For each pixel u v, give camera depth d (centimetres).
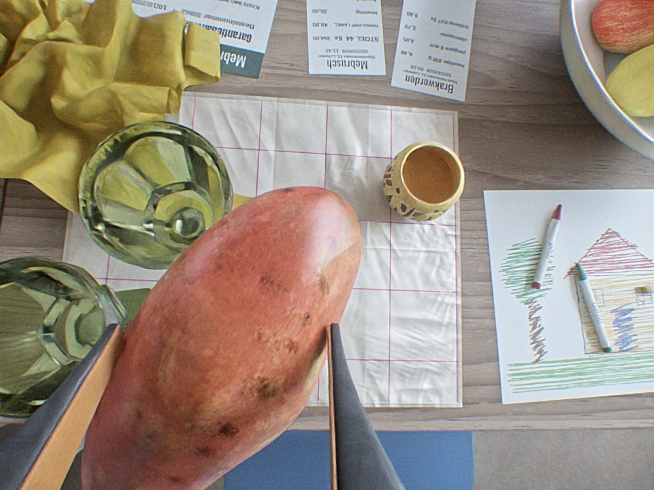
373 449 12.3
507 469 114.3
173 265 17.4
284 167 43.4
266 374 16.0
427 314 42.5
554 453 116.0
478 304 43.3
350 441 12.6
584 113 47.6
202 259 16.2
